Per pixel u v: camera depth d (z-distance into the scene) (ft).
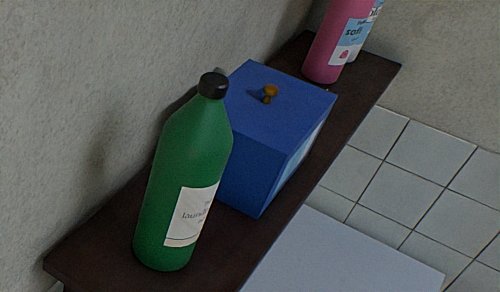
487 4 3.721
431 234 4.749
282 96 2.871
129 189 2.903
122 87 2.385
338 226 5.126
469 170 4.302
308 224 5.114
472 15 3.803
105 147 2.562
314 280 4.627
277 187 2.808
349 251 4.903
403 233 4.904
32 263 2.561
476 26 3.820
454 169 4.367
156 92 2.724
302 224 5.107
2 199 2.045
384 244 5.002
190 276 2.508
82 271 2.480
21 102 1.825
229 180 2.786
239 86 2.910
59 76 1.932
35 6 1.631
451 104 4.162
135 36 2.242
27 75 1.775
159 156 2.164
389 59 4.270
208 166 2.064
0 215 2.093
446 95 4.152
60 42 1.831
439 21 3.940
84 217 2.793
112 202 2.821
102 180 2.737
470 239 4.566
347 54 3.706
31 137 1.988
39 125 1.991
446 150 4.332
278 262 4.742
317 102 2.855
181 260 2.467
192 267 2.547
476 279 4.705
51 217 2.473
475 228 4.496
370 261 4.835
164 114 2.972
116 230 2.680
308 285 4.582
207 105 1.980
